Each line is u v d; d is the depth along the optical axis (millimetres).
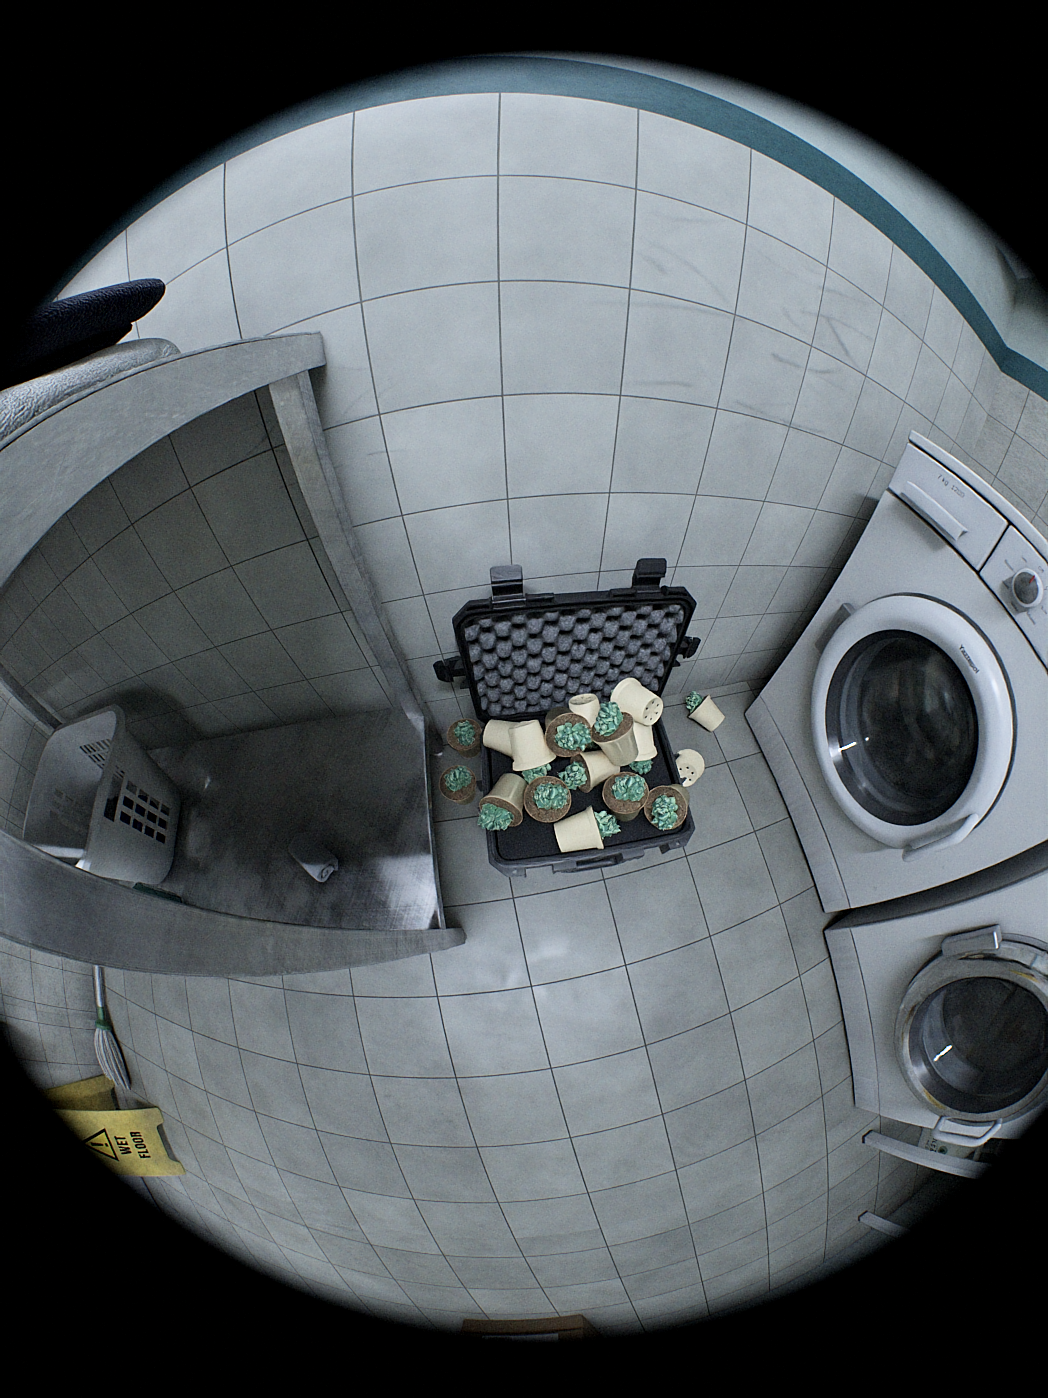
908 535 364
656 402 372
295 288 153
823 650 600
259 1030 441
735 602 736
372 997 555
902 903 453
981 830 267
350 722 719
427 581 551
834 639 552
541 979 609
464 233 159
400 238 146
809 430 401
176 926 82
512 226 159
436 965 615
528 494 466
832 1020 473
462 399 336
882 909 501
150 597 375
